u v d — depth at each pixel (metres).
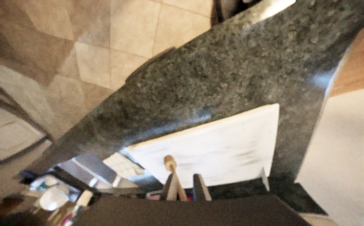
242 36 0.137
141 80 0.202
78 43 0.928
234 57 0.155
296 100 0.176
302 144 0.238
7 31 0.932
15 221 1.510
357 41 0.125
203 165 0.323
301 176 0.372
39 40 0.937
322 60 0.134
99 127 0.292
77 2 0.732
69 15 0.788
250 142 0.244
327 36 0.120
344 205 0.285
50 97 1.407
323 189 0.317
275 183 0.372
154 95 0.213
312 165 0.376
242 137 0.238
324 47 0.126
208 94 0.198
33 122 1.898
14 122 1.655
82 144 0.365
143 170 0.403
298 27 0.118
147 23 0.799
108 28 0.838
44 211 1.244
